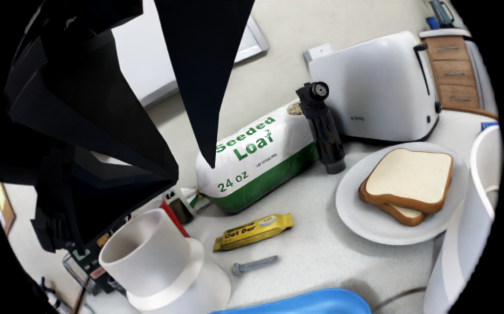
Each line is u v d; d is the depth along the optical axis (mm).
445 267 58
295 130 367
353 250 183
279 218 279
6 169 51
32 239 361
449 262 57
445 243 72
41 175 52
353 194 249
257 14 464
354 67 293
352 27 546
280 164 367
